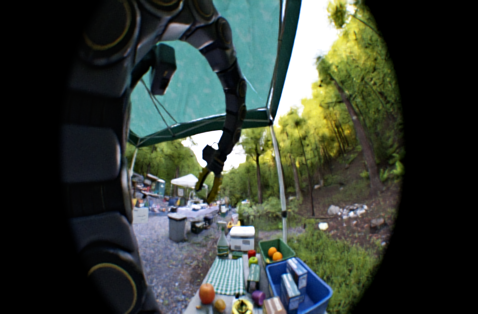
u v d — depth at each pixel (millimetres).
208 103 1184
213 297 203
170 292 469
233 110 227
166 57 129
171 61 140
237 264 463
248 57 769
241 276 346
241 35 615
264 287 258
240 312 151
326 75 2737
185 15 52
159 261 891
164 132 1425
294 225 2362
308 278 164
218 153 221
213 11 72
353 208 1046
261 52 670
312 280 141
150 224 2126
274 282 260
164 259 996
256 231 2730
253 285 255
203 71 956
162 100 1122
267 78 857
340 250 505
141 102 1134
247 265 457
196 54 848
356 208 973
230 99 214
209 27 81
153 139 1443
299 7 203
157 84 154
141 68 106
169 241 1659
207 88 1069
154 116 1278
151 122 1350
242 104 225
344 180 3226
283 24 337
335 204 2245
